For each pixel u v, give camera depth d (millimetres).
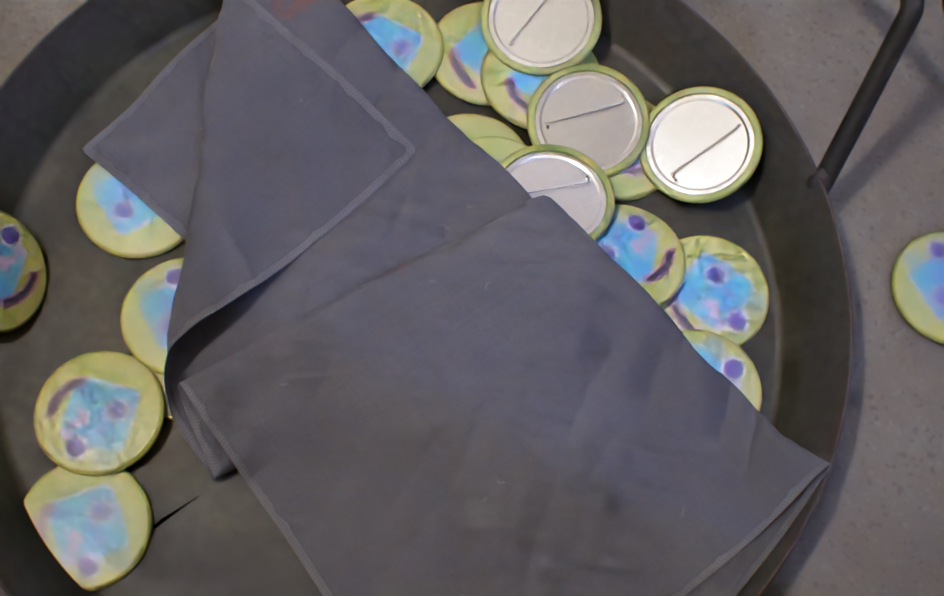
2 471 591
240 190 631
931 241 655
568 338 607
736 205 660
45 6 679
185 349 606
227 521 595
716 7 700
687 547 596
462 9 684
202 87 653
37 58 635
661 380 613
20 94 632
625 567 593
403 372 604
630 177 657
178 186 641
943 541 611
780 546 576
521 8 672
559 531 588
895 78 692
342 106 647
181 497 597
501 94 663
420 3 689
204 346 609
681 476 608
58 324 621
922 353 642
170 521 593
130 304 618
